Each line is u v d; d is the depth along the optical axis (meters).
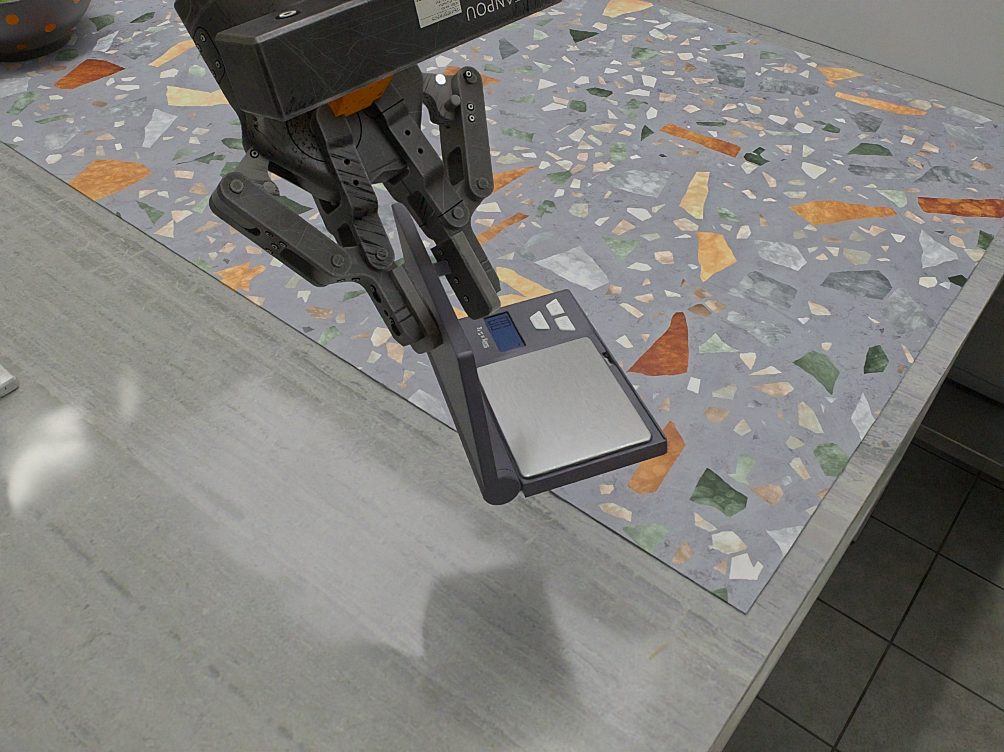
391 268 0.375
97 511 0.557
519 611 0.518
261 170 0.356
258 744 0.459
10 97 0.909
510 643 0.503
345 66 0.283
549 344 0.468
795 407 0.635
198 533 0.548
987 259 0.769
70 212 0.776
